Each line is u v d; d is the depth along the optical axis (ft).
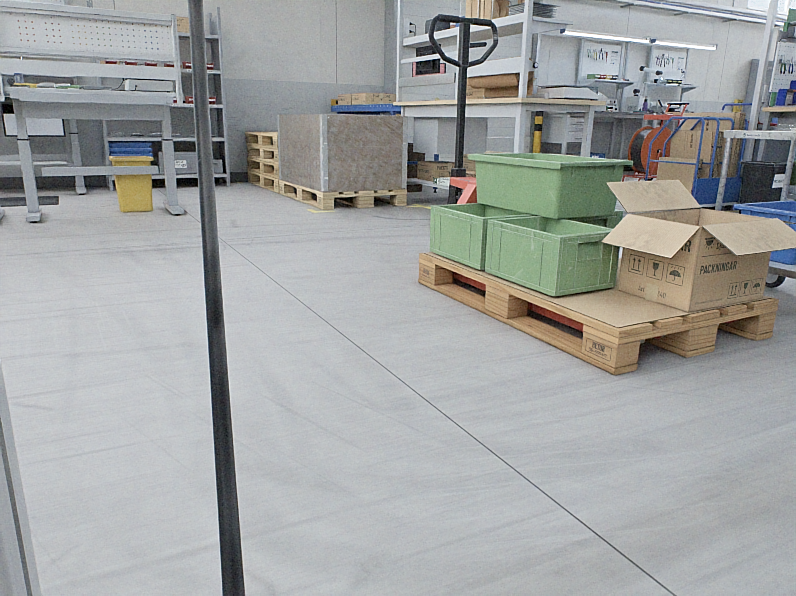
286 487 4.131
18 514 0.505
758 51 35.586
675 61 32.327
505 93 15.365
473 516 3.864
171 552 3.496
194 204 17.313
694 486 4.230
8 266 9.934
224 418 0.502
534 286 7.186
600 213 8.266
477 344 6.848
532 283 7.226
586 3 28.958
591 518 3.866
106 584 3.248
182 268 10.016
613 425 5.065
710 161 17.719
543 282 7.056
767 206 8.809
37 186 20.306
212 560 3.439
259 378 5.849
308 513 3.863
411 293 8.817
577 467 4.437
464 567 3.421
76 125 20.395
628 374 6.104
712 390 5.771
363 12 24.017
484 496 4.073
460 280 9.109
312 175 17.212
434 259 8.880
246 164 23.353
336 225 14.331
